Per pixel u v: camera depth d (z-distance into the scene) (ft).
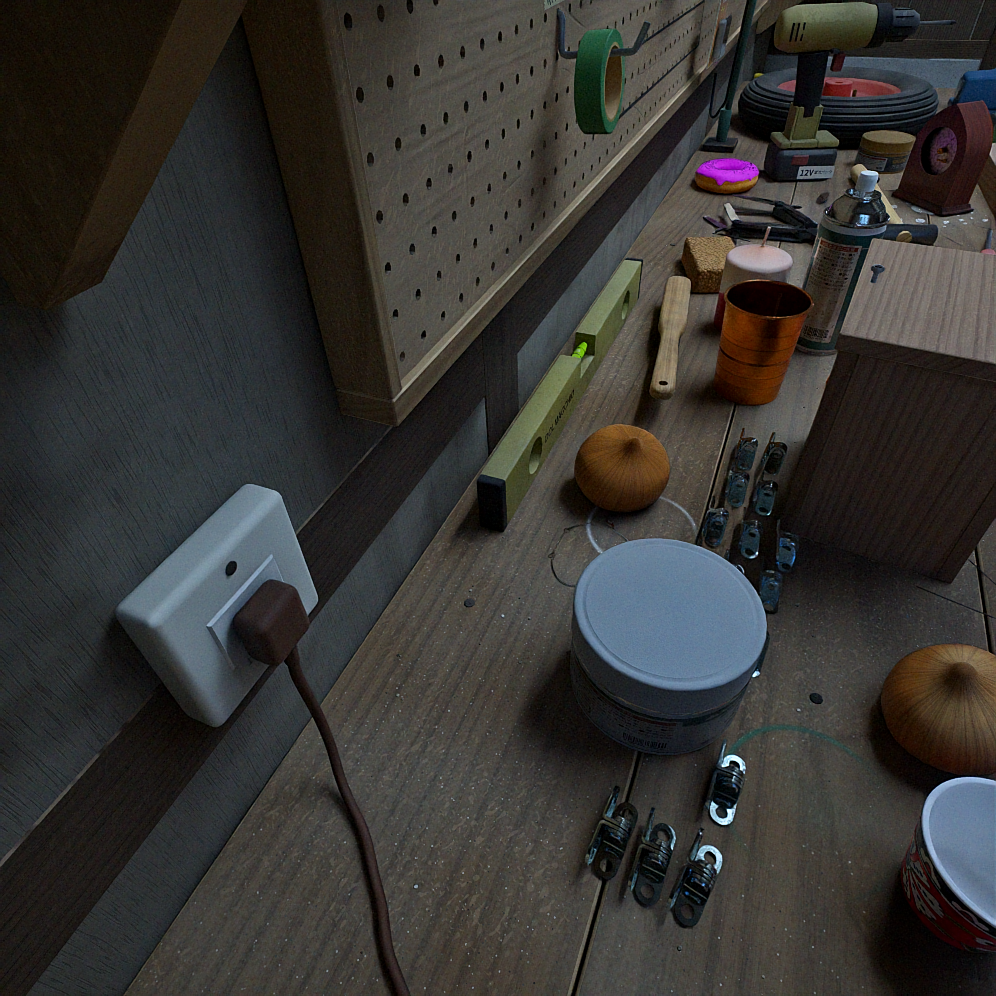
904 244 1.590
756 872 1.123
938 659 1.229
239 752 1.191
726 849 1.152
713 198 3.581
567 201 1.801
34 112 0.477
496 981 1.024
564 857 1.152
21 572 0.727
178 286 0.828
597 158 1.963
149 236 0.774
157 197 0.771
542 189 1.605
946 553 1.519
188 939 1.084
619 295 2.388
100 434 0.777
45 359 0.695
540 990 1.013
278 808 1.237
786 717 1.330
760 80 4.473
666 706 1.154
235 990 1.030
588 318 2.268
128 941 1.036
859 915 1.070
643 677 1.135
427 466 1.635
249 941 1.078
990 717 1.136
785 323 1.920
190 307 0.853
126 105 0.440
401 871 1.147
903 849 1.140
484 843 1.175
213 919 1.104
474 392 1.802
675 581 1.291
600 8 1.677
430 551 1.712
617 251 2.969
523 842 1.174
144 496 0.858
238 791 1.218
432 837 1.186
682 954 1.041
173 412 0.868
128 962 1.048
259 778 1.273
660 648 1.178
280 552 1.021
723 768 1.197
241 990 1.029
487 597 1.591
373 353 1.078
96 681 0.857
